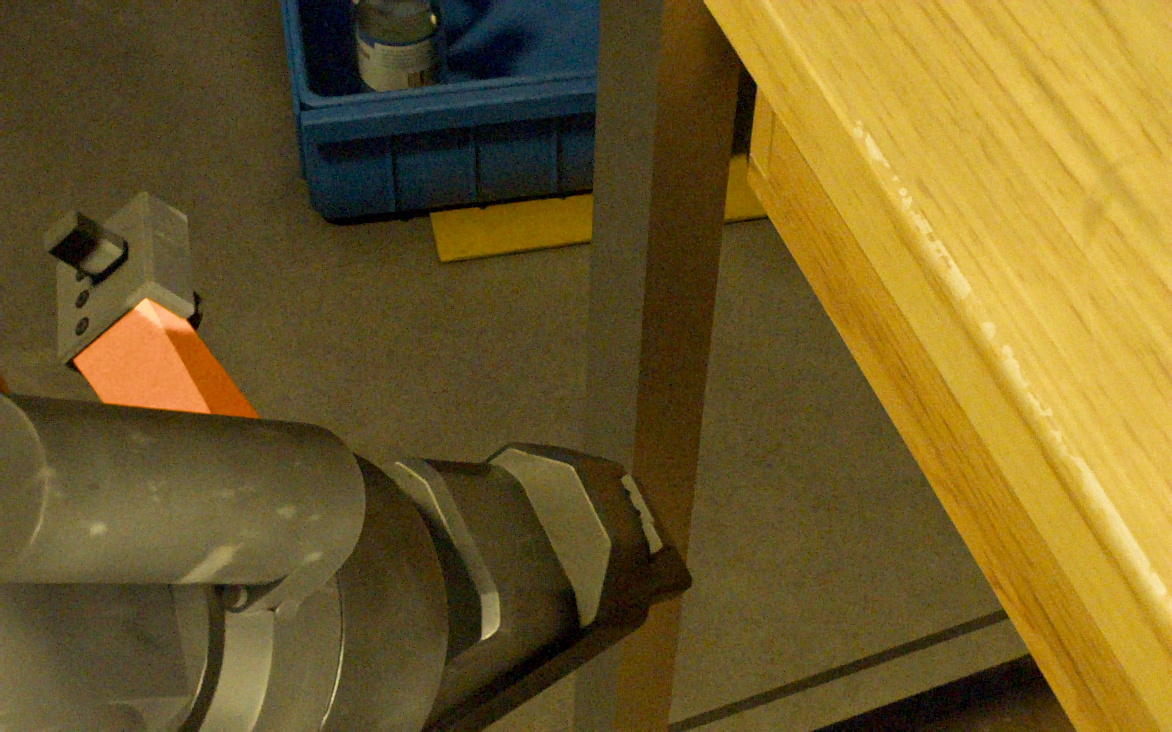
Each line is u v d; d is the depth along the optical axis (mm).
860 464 1535
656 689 1044
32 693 407
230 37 1794
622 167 794
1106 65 514
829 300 708
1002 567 632
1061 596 599
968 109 504
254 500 433
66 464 389
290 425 460
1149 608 425
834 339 1605
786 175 708
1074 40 519
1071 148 497
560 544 570
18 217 1667
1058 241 479
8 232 1658
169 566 421
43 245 1650
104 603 434
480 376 1578
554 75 1575
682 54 724
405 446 1538
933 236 480
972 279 472
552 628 556
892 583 1473
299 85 1568
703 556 1485
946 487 660
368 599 494
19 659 409
